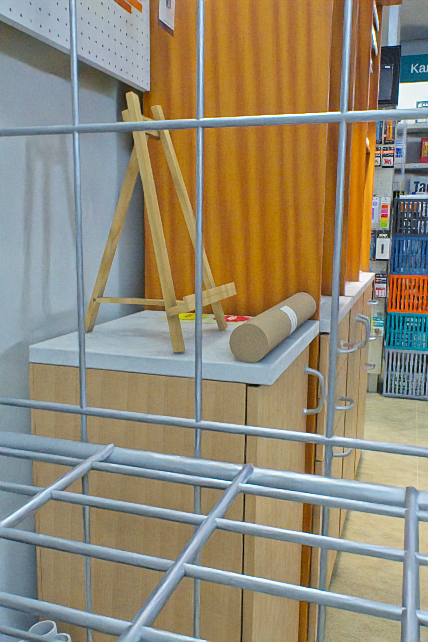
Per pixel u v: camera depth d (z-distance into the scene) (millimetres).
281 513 1113
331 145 1697
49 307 1184
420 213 3643
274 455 1017
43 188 1140
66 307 1243
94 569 1017
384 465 2770
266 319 930
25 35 1061
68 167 1217
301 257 1286
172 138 1337
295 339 1071
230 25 1258
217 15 1264
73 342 1020
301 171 1258
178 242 1371
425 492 347
